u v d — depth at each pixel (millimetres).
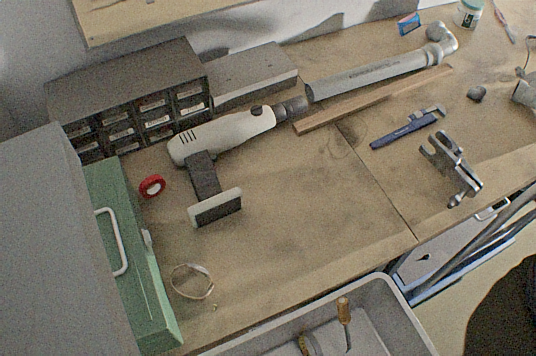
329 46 1141
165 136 945
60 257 129
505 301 1554
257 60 1017
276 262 804
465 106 1034
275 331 765
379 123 994
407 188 897
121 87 829
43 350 113
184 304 756
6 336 114
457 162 870
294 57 1113
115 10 784
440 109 1006
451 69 1080
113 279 151
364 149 951
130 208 703
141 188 834
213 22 979
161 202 870
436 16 1244
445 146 942
